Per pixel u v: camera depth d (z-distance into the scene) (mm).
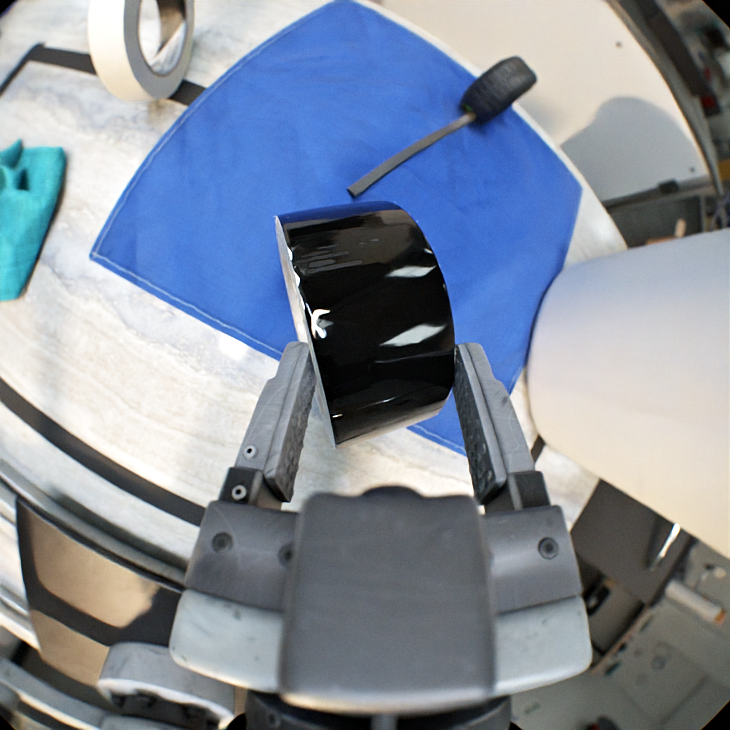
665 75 123
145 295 161
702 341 86
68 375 149
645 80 153
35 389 140
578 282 198
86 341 152
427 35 176
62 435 151
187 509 187
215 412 185
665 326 111
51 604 113
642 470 128
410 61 178
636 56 132
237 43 138
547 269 237
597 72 198
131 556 166
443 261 213
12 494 116
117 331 158
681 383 98
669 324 108
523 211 229
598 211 264
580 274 202
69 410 152
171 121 142
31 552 108
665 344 110
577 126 313
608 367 152
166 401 175
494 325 234
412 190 198
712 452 75
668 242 129
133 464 172
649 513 510
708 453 78
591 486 335
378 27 163
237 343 184
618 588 1939
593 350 166
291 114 165
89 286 147
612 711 789
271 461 68
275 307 186
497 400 79
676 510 103
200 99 143
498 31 228
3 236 109
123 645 132
